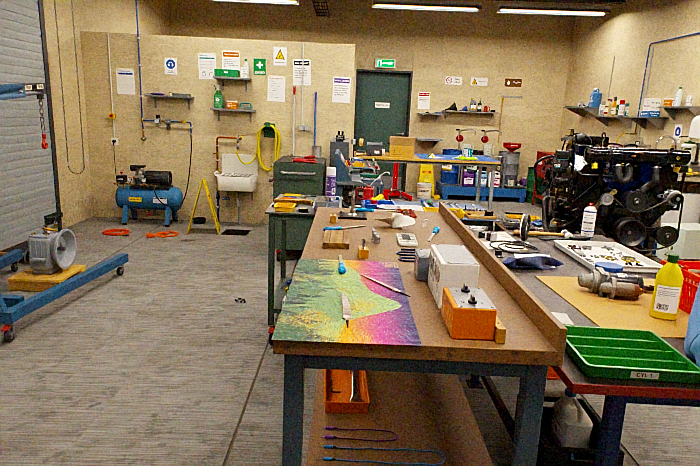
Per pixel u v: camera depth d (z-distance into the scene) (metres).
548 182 4.788
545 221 4.595
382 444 1.724
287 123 6.663
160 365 3.114
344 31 9.551
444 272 1.583
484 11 9.471
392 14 9.486
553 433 2.438
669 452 2.516
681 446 2.567
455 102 9.807
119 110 6.640
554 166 4.065
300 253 5.622
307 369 3.133
